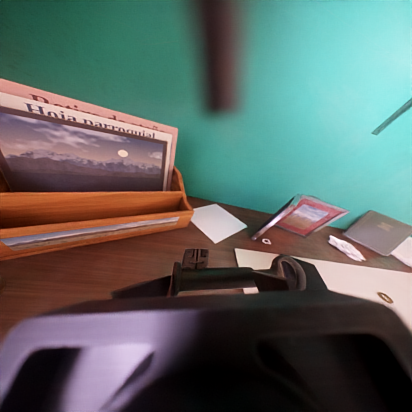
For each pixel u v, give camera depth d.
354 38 0.213
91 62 0.230
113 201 0.207
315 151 0.338
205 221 0.315
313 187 0.417
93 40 0.213
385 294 0.265
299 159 0.353
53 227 0.146
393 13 0.196
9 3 0.190
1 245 0.135
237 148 0.332
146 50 0.221
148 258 0.200
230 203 0.463
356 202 0.462
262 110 0.278
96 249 0.190
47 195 0.160
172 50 0.221
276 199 0.451
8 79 0.244
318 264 0.294
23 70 0.236
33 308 0.126
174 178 0.294
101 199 0.195
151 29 0.206
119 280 0.165
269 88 0.254
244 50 0.221
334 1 0.189
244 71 0.238
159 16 0.198
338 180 0.399
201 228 0.289
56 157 0.183
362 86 0.252
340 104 0.271
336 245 0.381
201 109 0.277
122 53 0.223
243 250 0.267
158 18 0.199
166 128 0.242
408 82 0.249
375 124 0.297
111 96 0.262
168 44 0.216
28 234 0.139
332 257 0.337
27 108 0.153
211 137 0.314
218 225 0.316
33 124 0.159
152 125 0.228
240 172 0.379
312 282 0.232
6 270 0.143
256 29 0.206
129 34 0.209
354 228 0.464
